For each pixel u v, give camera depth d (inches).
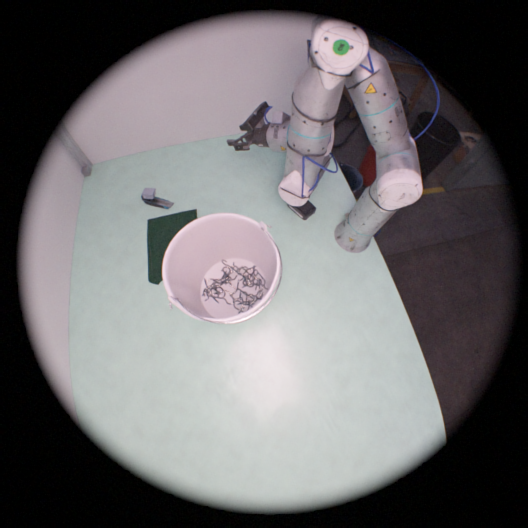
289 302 32.43
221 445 25.20
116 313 30.76
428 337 62.42
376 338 30.89
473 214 81.08
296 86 16.59
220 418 26.43
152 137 40.66
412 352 30.22
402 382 28.64
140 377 27.74
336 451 25.29
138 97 32.86
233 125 43.25
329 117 17.90
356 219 30.31
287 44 30.99
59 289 29.32
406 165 21.28
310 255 35.42
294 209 37.56
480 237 77.00
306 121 18.18
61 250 31.26
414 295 67.29
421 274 70.10
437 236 76.01
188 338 30.01
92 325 29.89
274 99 40.01
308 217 37.70
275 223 37.42
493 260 73.45
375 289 33.66
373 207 26.43
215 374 28.44
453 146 64.83
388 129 19.52
